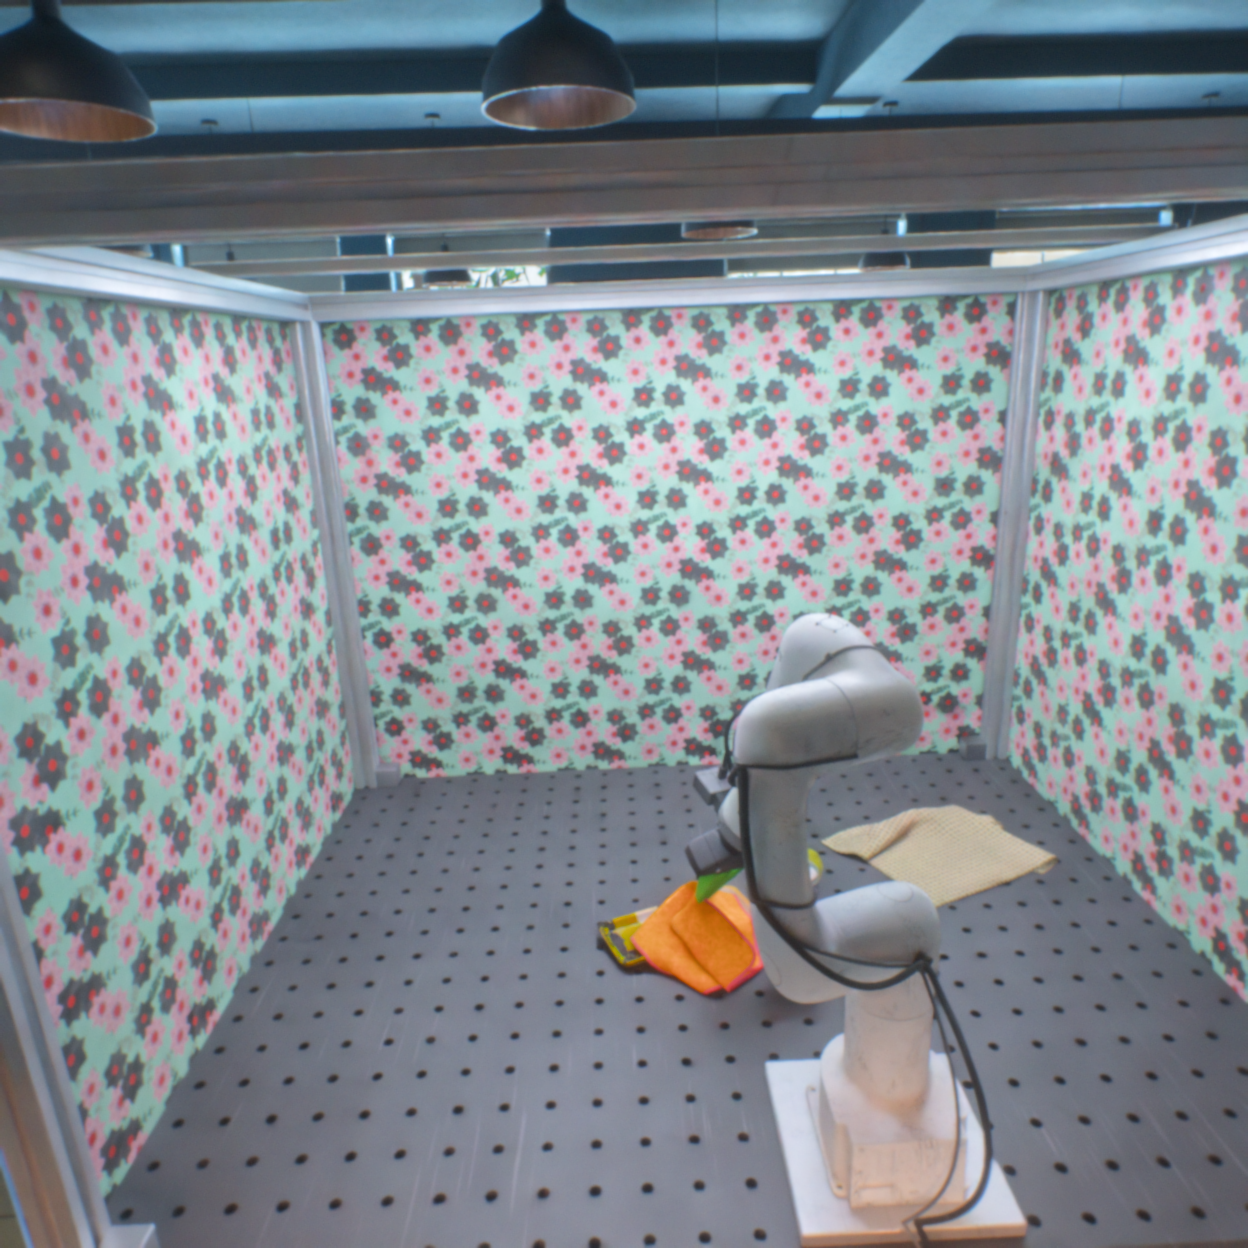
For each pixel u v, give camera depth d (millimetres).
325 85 4585
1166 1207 806
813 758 720
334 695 1579
